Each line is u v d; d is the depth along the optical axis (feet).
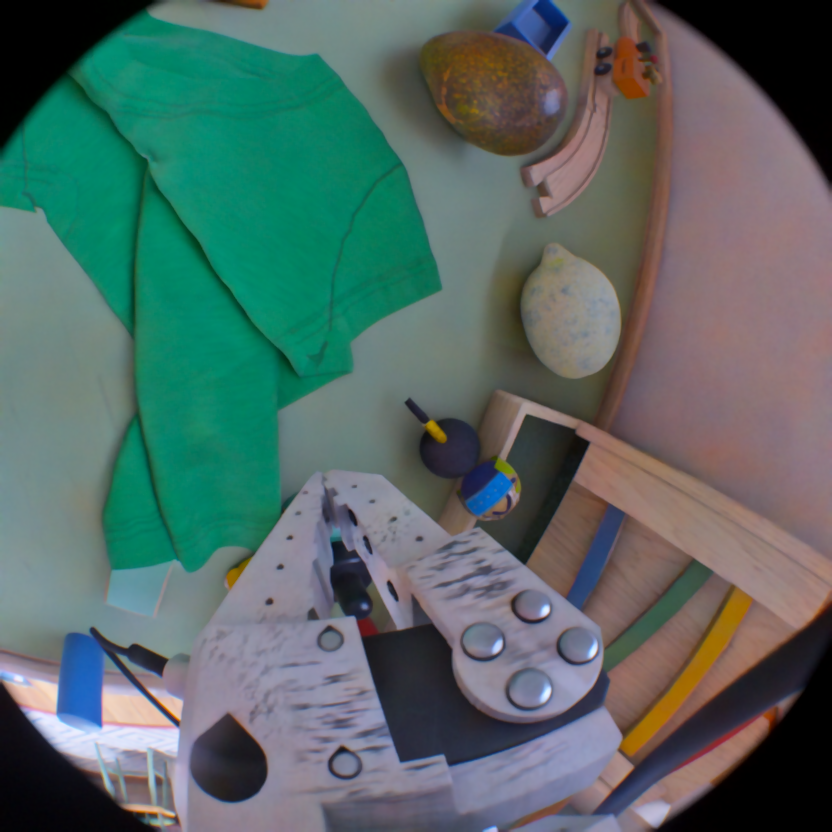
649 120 0.784
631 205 0.876
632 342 1.056
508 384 0.855
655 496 0.688
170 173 0.295
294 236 0.441
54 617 0.425
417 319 0.660
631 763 0.437
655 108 0.779
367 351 0.634
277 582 0.202
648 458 0.717
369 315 0.591
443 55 0.337
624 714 0.609
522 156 0.619
